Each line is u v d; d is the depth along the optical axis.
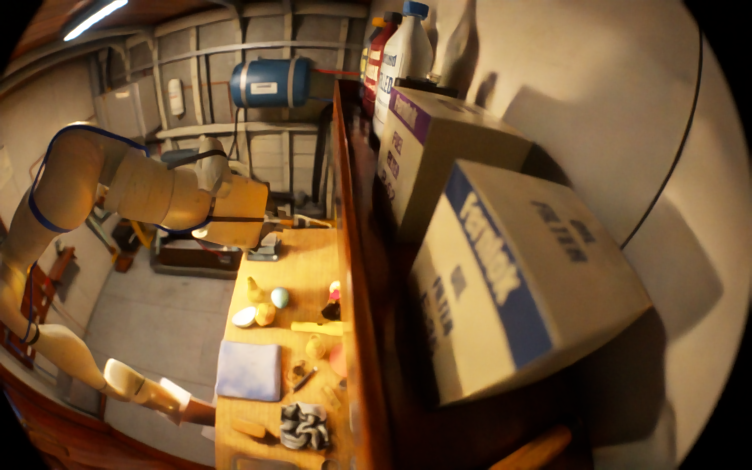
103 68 0.850
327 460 0.453
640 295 0.062
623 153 0.100
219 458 0.382
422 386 0.131
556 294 0.059
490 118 0.184
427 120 0.149
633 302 0.058
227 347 0.640
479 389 0.077
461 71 0.315
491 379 0.071
